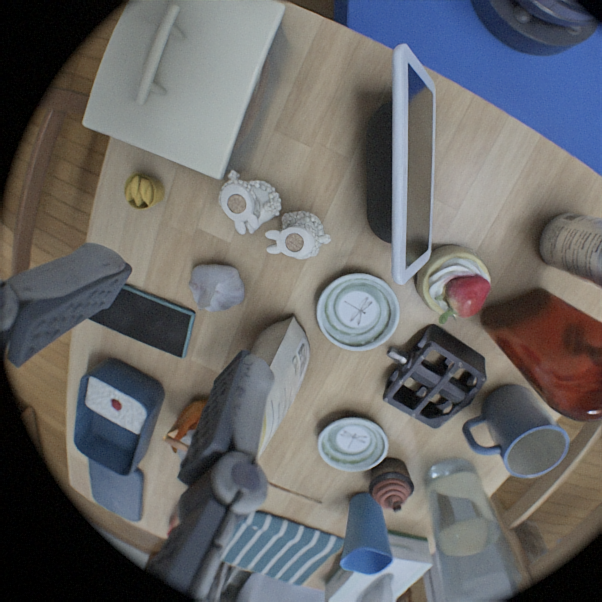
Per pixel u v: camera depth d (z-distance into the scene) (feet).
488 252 1.167
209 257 1.187
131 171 1.095
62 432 4.450
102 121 0.808
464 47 1.314
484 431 1.410
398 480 1.333
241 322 1.263
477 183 1.096
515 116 1.396
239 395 0.241
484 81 1.355
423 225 0.962
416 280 1.187
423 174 0.899
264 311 1.248
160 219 1.146
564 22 1.038
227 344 1.294
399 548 1.526
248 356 0.289
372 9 1.274
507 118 1.030
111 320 1.237
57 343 3.936
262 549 1.686
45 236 3.491
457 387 1.241
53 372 4.088
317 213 1.134
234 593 5.313
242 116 0.818
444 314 1.053
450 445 1.435
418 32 1.301
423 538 1.628
